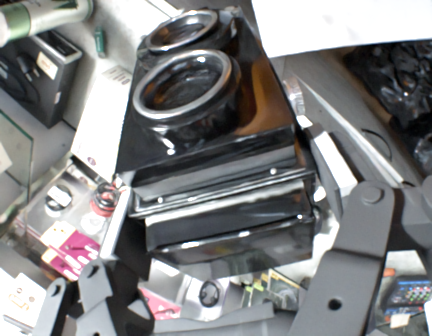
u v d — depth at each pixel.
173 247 0.093
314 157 0.092
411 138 1.087
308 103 0.525
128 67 0.479
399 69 0.902
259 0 0.398
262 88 0.092
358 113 0.834
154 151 0.089
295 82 0.122
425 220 0.052
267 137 0.082
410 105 0.935
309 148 0.095
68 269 0.417
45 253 0.409
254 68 0.100
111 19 0.425
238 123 0.085
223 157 0.087
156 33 0.119
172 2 0.405
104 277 0.076
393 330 0.879
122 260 0.088
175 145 0.085
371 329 0.691
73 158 0.569
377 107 1.316
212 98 0.078
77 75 0.516
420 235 0.056
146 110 0.081
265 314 0.051
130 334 0.066
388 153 0.764
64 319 0.072
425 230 0.054
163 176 0.092
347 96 0.911
